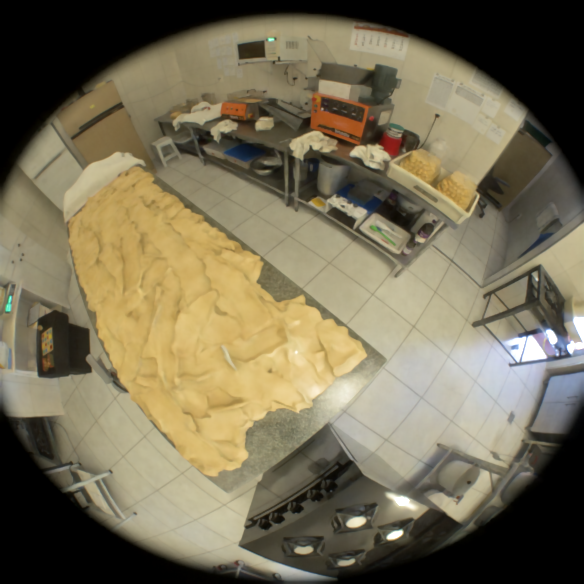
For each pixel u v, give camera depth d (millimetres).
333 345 673
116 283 746
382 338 1534
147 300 738
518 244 1636
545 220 1052
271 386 624
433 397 1347
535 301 839
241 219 1937
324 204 1720
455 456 955
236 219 1938
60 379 1293
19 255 868
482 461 654
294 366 654
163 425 554
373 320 1585
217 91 1624
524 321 1395
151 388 607
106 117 1050
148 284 758
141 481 1012
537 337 1469
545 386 1221
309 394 620
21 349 890
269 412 618
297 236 1859
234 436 557
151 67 1007
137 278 764
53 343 1009
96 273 782
